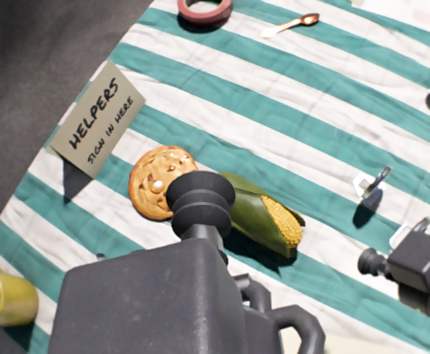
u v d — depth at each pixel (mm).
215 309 54
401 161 507
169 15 651
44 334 475
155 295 57
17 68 1646
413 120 527
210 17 608
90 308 59
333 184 508
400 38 583
